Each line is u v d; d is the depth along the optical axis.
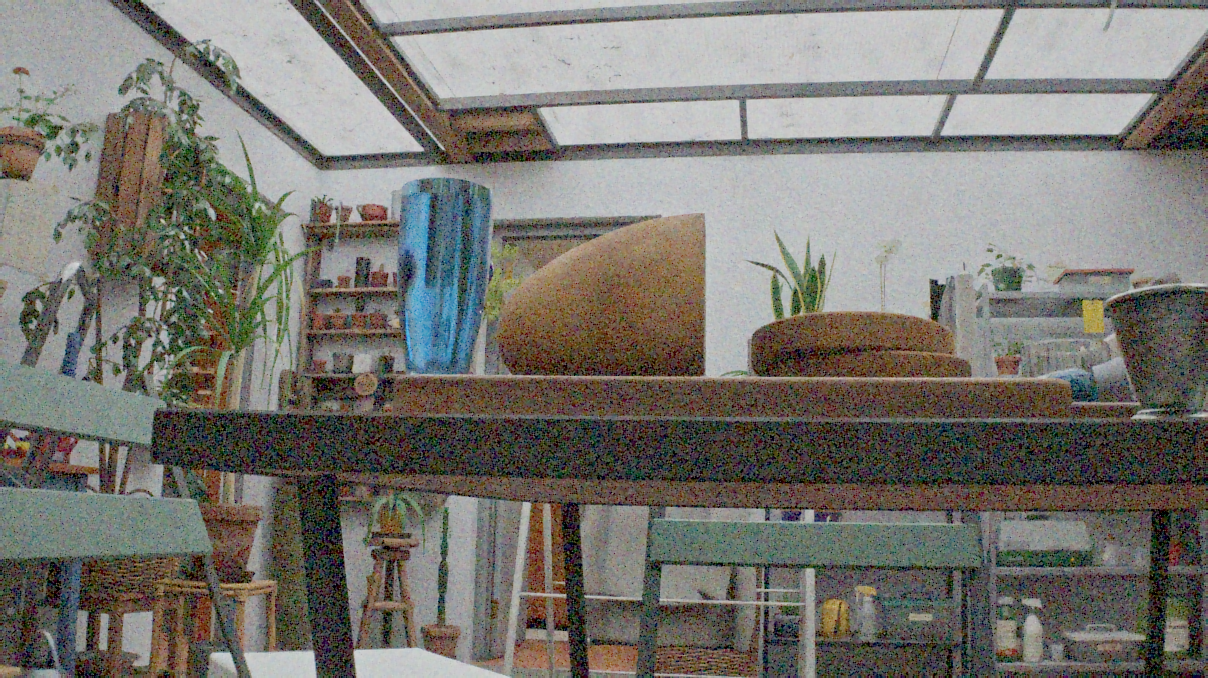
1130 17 3.257
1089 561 3.695
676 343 0.401
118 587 2.728
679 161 4.642
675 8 3.357
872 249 4.413
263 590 2.596
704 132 4.509
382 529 4.307
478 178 4.801
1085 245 4.249
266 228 2.831
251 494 4.372
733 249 4.521
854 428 0.331
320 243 4.857
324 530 0.404
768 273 4.474
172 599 2.922
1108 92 3.739
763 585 4.230
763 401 0.360
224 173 2.854
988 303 3.861
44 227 2.965
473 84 4.068
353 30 3.496
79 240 3.140
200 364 6.925
